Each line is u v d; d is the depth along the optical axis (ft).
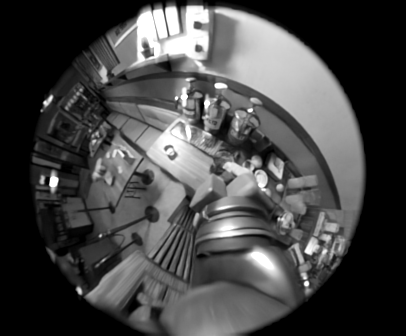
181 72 0.854
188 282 0.491
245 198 0.176
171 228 1.665
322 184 0.599
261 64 0.290
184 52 0.462
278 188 1.113
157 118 2.509
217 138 1.401
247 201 0.165
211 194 0.203
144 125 3.532
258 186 0.170
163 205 4.130
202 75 0.811
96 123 3.090
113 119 4.138
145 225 3.895
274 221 0.954
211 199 0.209
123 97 2.265
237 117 0.844
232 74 0.615
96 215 3.964
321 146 0.388
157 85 1.340
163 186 4.340
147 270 0.425
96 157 5.227
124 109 3.020
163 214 4.028
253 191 0.170
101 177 1.984
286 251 1.166
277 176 1.114
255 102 0.587
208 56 0.437
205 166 1.351
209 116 1.084
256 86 0.593
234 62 0.434
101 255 1.707
